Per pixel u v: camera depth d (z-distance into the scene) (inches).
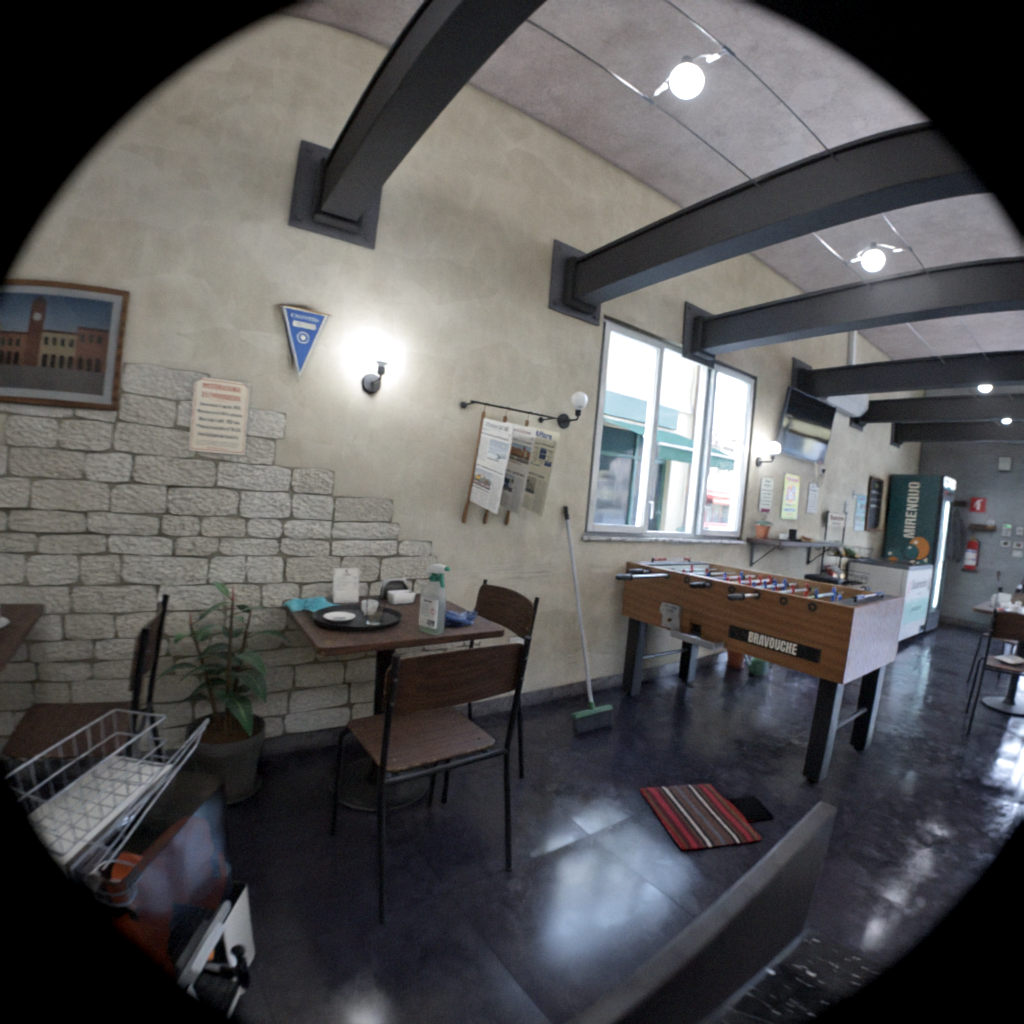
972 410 170.13
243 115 71.35
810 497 188.96
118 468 68.48
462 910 55.52
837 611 85.88
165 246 68.48
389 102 52.79
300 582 86.02
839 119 88.38
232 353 76.17
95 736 51.71
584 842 70.19
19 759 61.76
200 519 76.05
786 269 160.02
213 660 78.44
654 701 126.67
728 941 19.47
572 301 109.96
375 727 64.50
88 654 67.83
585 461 121.02
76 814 31.71
